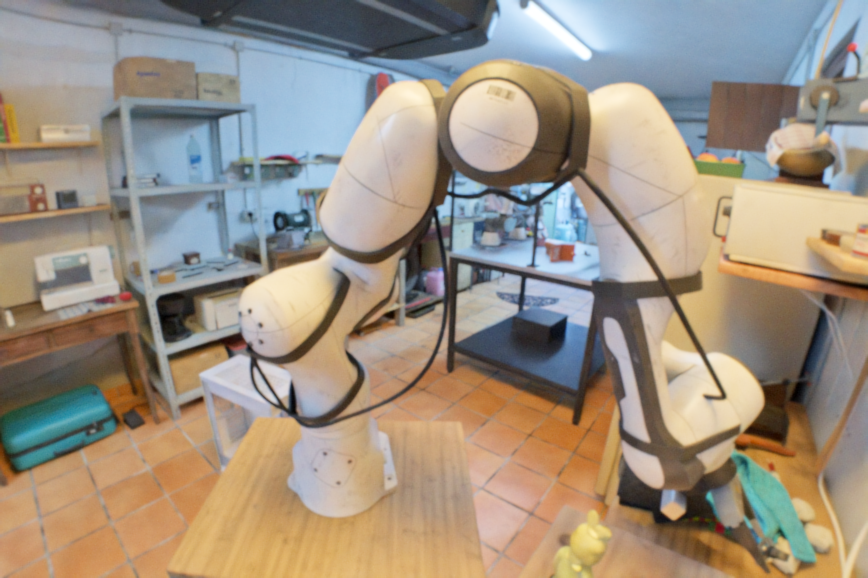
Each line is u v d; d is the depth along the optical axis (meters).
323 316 0.469
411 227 0.448
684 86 3.909
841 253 0.495
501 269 2.391
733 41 2.413
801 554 0.528
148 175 2.124
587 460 1.983
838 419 0.779
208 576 0.470
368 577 0.491
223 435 1.724
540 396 2.585
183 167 2.419
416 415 2.367
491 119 0.282
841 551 0.553
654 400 0.364
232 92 2.097
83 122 1.895
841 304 0.926
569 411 2.418
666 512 0.504
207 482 1.749
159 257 2.429
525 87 0.274
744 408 0.381
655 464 0.382
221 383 1.534
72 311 1.732
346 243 0.434
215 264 2.514
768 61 2.669
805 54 2.031
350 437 0.568
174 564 0.478
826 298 1.096
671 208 0.318
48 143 1.658
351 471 0.584
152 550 1.357
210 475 1.795
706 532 0.634
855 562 0.558
